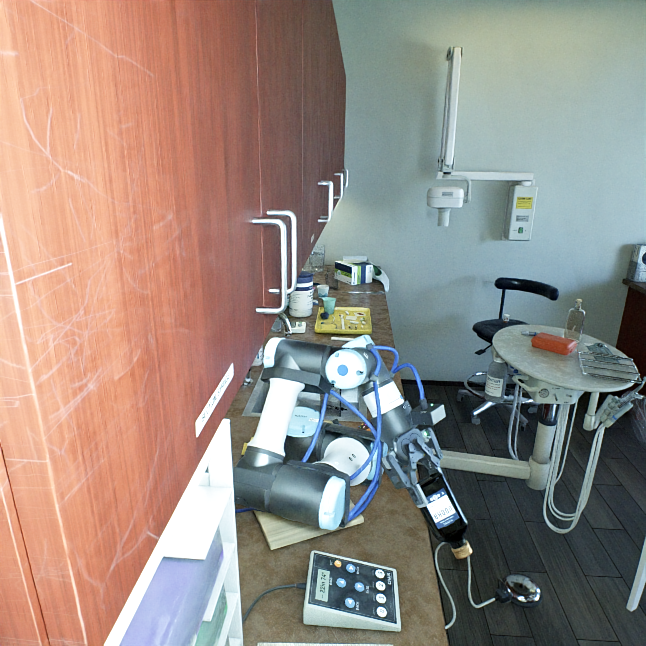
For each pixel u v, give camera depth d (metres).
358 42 2.993
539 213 3.230
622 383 1.788
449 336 3.552
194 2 0.306
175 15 0.276
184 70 0.294
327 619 0.772
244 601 0.823
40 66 0.162
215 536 0.662
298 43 0.797
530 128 3.070
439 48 2.968
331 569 0.846
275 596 0.834
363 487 1.116
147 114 0.246
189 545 0.537
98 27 0.196
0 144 0.145
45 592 0.196
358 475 0.870
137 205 0.239
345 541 0.957
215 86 0.357
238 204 0.439
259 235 0.537
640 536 2.199
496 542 2.166
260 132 0.523
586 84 2.966
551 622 1.784
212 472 0.629
